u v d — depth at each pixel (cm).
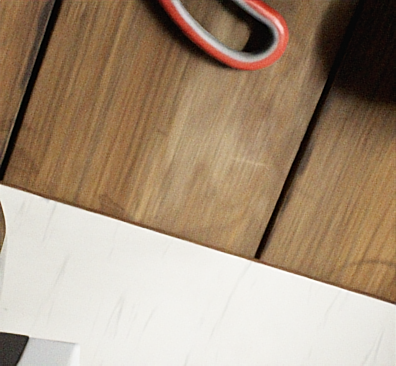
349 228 51.2
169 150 48.8
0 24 46.0
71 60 46.9
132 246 49.5
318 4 47.4
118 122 48.1
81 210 48.6
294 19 47.5
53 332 50.5
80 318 50.4
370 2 47.7
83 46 46.7
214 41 46.2
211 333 51.5
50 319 50.2
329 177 50.2
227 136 48.9
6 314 49.9
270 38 46.7
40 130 47.8
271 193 50.1
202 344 51.6
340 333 52.4
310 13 47.5
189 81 47.8
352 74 48.7
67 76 47.1
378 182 50.6
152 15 46.7
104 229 49.1
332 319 52.0
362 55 48.4
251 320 51.5
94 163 48.6
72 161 48.4
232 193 49.9
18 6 45.8
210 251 50.1
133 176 49.0
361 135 49.7
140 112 48.0
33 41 46.4
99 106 47.7
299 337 52.2
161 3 45.5
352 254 51.7
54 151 48.2
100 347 51.0
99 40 46.7
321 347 52.5
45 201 48.3
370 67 48.7
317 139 49.5
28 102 47.4
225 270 50.5
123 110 47.9
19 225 48.5
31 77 63.3
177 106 48.2
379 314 52.3
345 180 50.4
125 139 48.4
